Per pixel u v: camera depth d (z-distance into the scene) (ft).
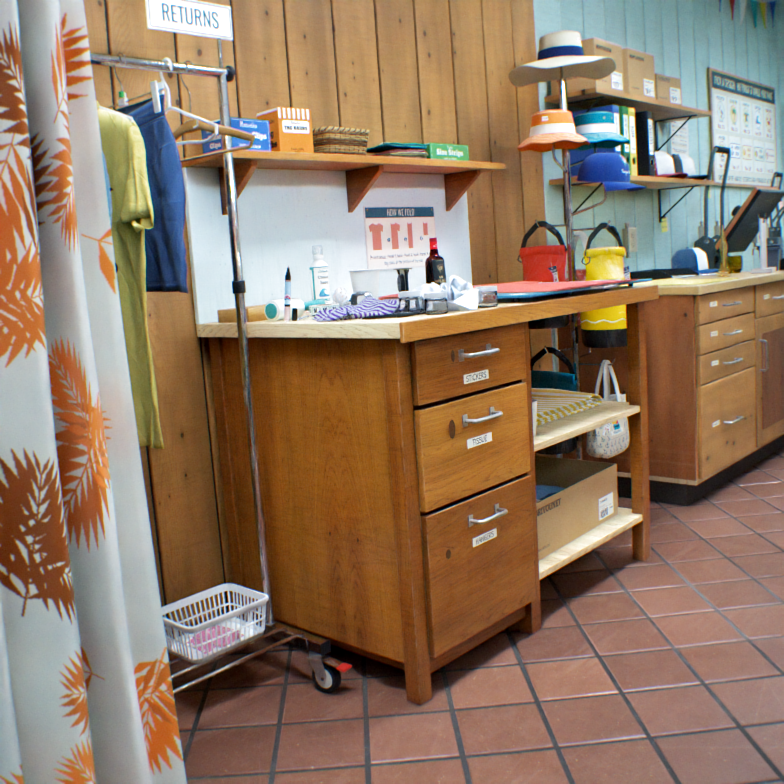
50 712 3.739
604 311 10.357
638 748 5.938
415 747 6.188
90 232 3.873
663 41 14.619
